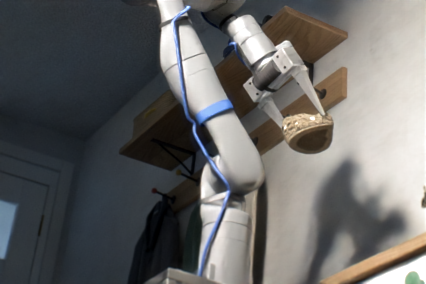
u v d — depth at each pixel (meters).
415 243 1.714
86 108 4.494
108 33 3.968
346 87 2.755
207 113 1.780
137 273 3.391
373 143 2.540
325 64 2.920
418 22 2.560
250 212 2.783
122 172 4.141
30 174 4.524
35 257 4.344
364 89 2.675
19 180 4.482
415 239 1.718
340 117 2.733
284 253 2.733
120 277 3.735
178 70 1.805
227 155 1.757
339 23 2.936
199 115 1.784
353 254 2.438
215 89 1.806
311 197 2.714
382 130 2.525
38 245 4.378
